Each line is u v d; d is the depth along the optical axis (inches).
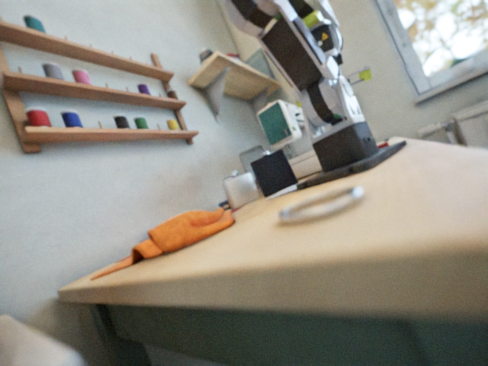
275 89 50.59
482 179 3.63
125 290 7.76
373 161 10.37
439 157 6.68
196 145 31.40
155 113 27.51
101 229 18.48
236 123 42.60
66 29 22.20
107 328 13.97
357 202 5.20
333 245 3.44
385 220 3.58
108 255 18.23
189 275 5.32
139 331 11.89
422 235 2.67
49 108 18.59
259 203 16.59
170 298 6.04
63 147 18.39
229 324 7.29
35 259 14.83
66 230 16.65
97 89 20.12
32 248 14.90
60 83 17.79
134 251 10.99
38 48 18.80
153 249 11.27
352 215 4.55
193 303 5.43
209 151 33.21
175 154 27.74
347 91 13.08
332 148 13.20
